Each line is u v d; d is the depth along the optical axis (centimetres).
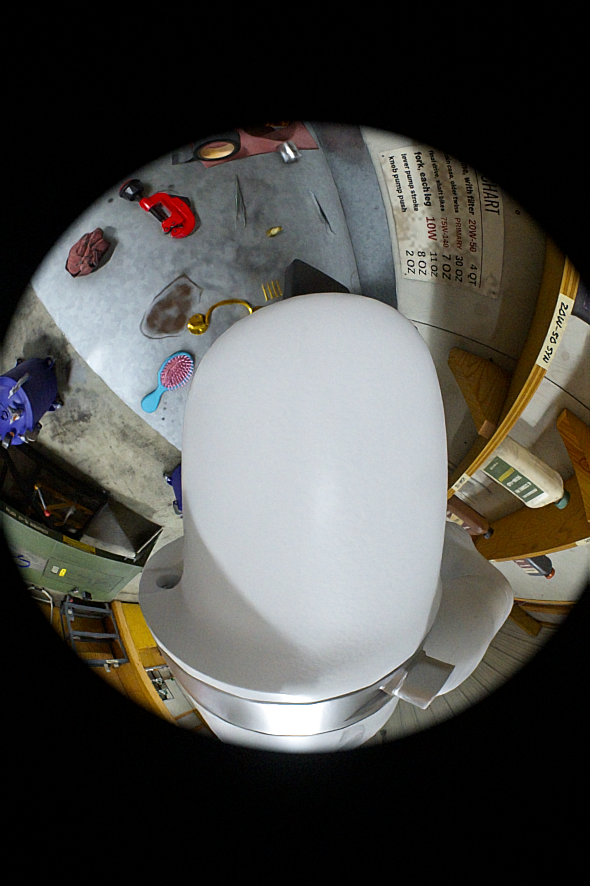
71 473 71.0
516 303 17.2
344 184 19.5
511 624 88.4
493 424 22.9
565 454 20.6
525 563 29.0
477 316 26.0
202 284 23.5
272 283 30.2
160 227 13.3
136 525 124.2
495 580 9.9
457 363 32.2
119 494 104.0
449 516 56.1
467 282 22.4
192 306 24.7
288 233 25.2
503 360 26.9
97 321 15.6
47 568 31.0
